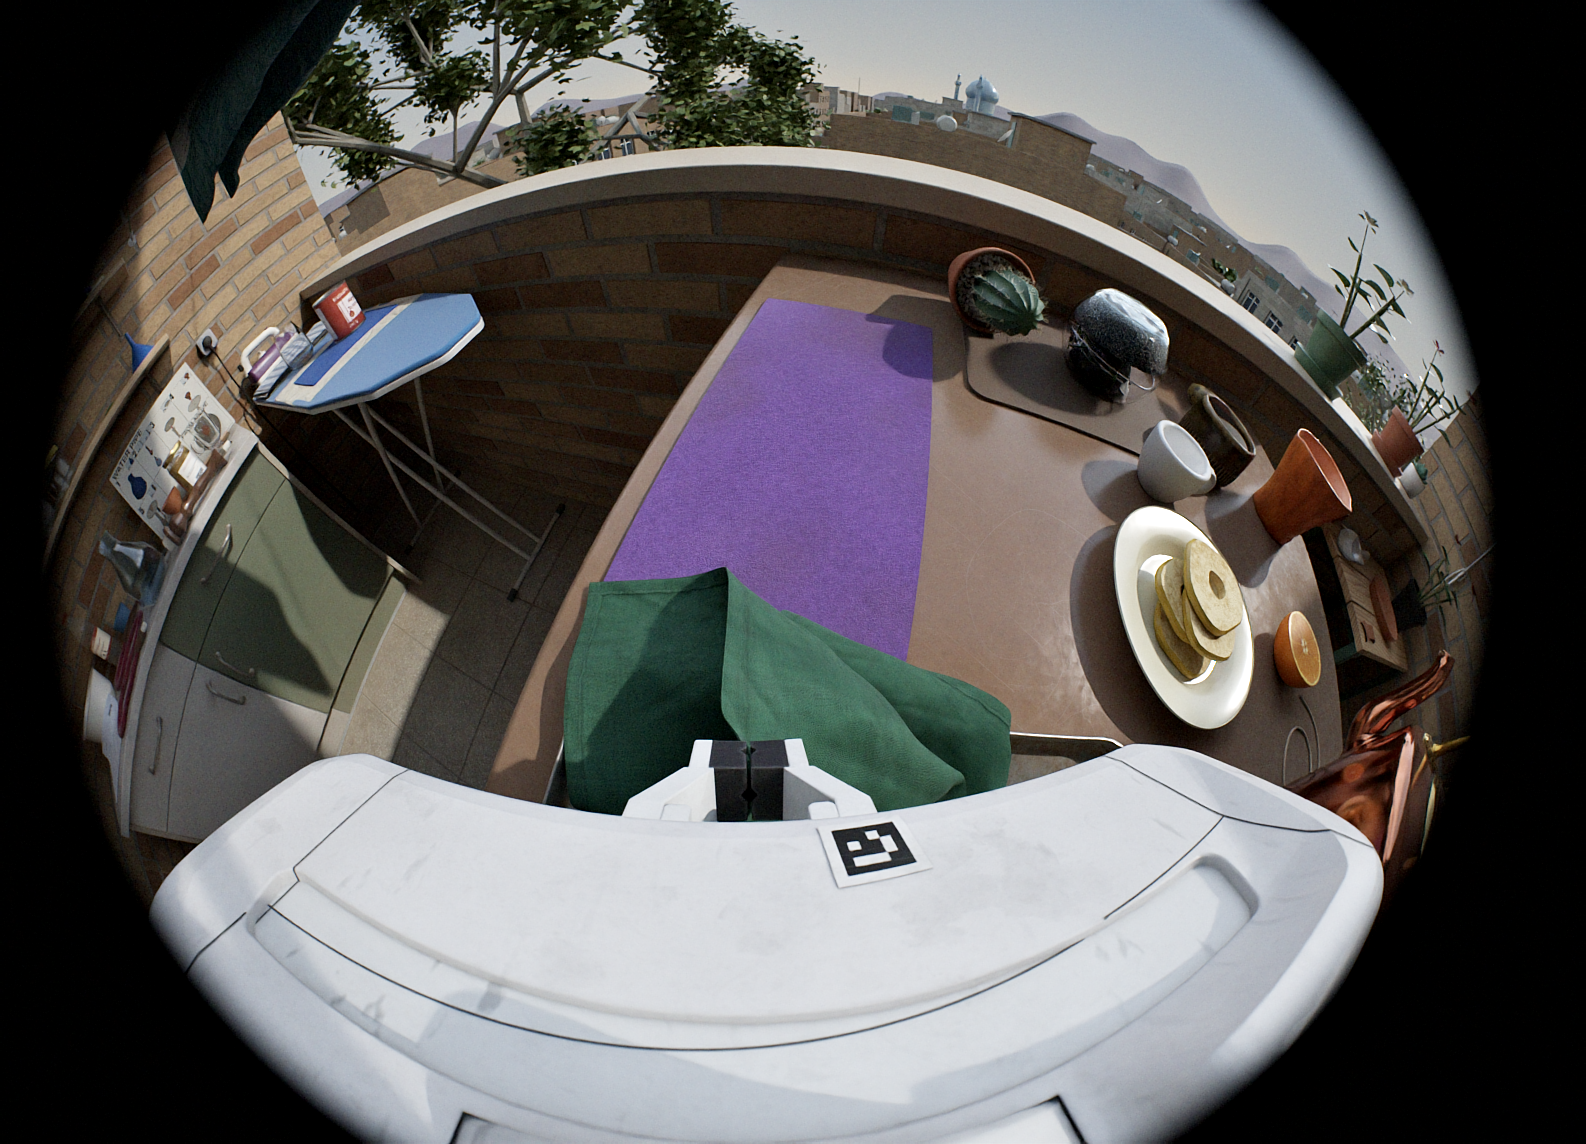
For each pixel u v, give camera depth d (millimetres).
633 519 247
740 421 283
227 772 332
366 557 919
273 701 556
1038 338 361
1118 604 188
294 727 619
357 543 877
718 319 613
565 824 53
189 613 304
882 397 296
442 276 608
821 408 289
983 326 352
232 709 405
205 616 355
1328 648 155
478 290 639
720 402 294
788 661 155
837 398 295
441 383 954
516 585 1159
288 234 480
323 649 762
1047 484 259
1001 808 56
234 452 418
